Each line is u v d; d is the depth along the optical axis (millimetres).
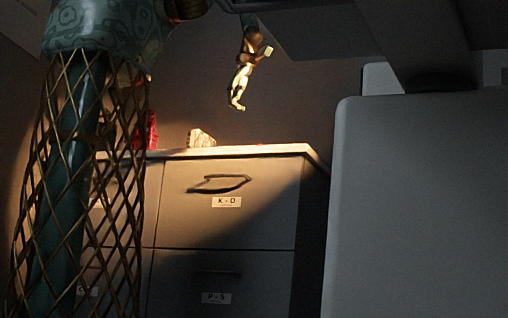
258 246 2270
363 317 1232
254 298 2225
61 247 1867
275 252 2245
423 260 1225
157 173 2471
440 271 1209
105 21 2016
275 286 2213
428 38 1224
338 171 1328
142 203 2093
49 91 2049
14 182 2519
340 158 1334
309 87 2896
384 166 1298
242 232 2302
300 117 2872
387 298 1227
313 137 2828
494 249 1187
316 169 2418
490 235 1197
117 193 2202
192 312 2281
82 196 1975
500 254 1181
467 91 1297
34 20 2622
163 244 2385
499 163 1226
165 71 3156
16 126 2536
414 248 1236
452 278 1199
